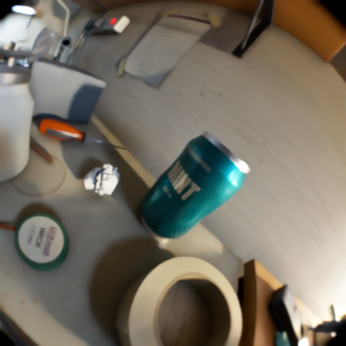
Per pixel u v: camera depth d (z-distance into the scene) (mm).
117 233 107
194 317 72
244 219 193
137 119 248
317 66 75
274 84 132
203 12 132
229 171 87
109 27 199
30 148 94
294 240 153
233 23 120
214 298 88
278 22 69
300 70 99
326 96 86
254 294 107
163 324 58
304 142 130
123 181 167
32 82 80
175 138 222
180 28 164
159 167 246
